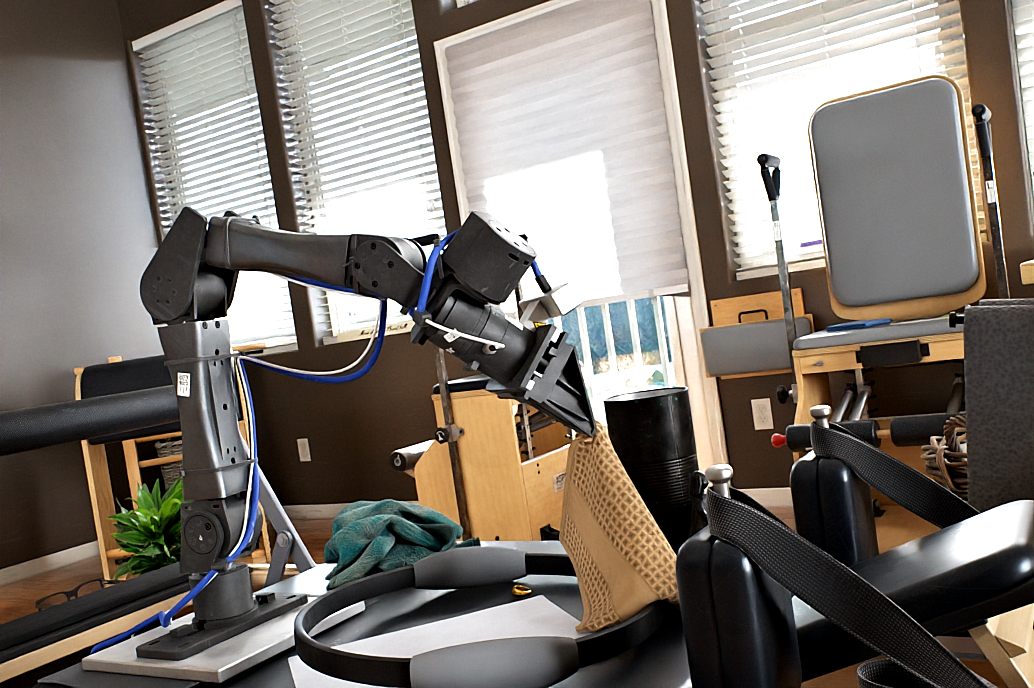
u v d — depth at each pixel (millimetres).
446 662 783
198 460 1031
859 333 2883
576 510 1017
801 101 3476
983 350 1242
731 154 3670
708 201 3605
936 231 3016
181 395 1030
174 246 1008
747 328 3491
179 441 4774
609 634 832
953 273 3008
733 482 3684
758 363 3488
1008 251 3110
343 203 4598
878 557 893
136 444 4994
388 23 4369
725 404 3663
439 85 4169
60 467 4631
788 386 3530
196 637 1020
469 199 4131
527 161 3968
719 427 3669
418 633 996
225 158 4965
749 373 3534
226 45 4866
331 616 1065
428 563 1133
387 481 4587
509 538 3388
